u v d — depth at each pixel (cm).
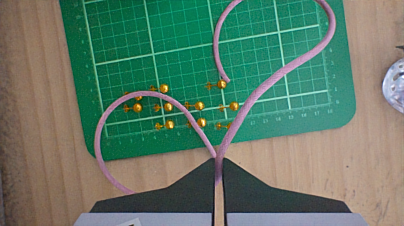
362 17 19.1
